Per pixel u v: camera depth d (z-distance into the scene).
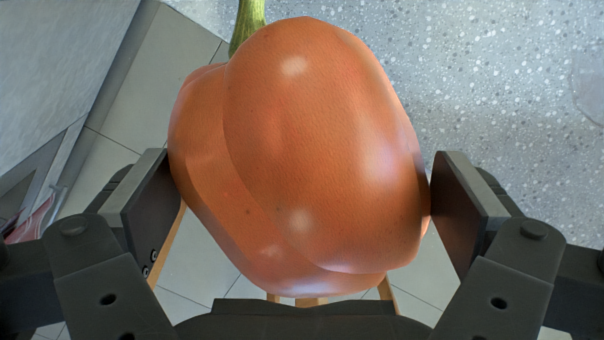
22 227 0.810
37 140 0.836
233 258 0.117
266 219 0.108
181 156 0.110
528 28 0.318
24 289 0.083
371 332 0.066
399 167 0.106
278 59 0.097
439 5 0.308
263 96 0.098
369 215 0.103
